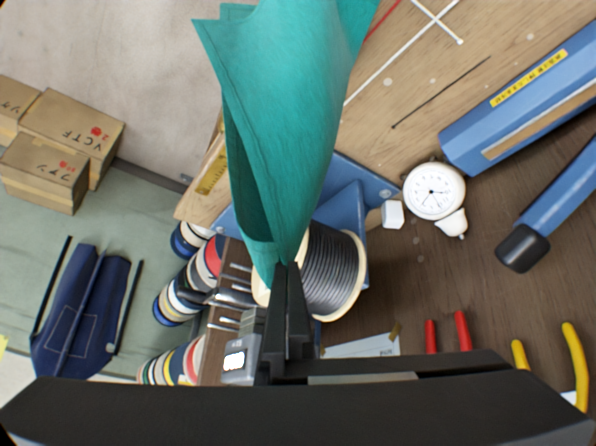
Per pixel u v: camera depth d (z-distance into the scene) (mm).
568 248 343
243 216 146
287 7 222
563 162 381
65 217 1379
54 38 1098
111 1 996
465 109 409
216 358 568
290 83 191
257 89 197
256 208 162
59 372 1036
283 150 170
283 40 210
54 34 1084
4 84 1203
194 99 1347
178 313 1161
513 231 321
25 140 1166
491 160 419
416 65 364
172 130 1498
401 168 511
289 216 153
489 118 379
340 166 496
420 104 409
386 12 316
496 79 369
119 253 1458
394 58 356
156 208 1672
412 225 572
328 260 381
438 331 450
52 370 1063
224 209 625
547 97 331
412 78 378
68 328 1165
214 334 586
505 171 452
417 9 310
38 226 1292
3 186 1261
